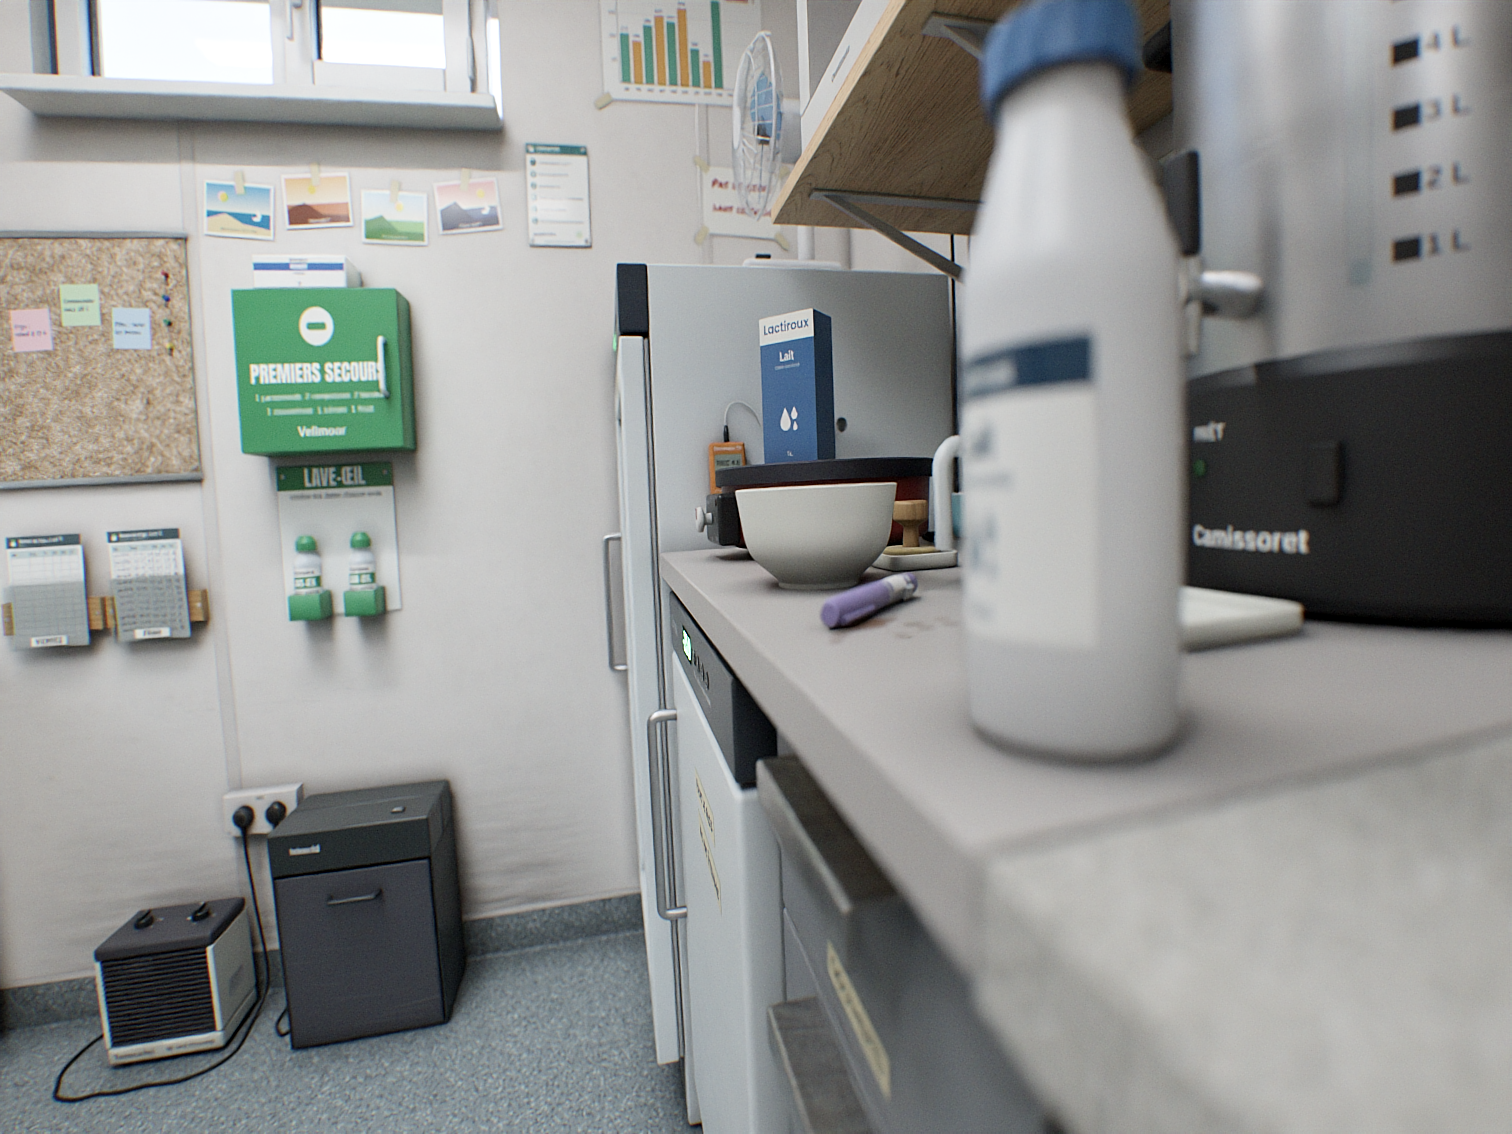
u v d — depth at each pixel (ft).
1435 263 1.000
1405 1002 0.321
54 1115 3.952
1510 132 0.949
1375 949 0.359
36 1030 4.651
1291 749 0.634
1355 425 1.071
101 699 4.675
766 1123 1.824
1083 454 0.605
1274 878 0.433
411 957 4.618
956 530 3.473
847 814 0.787
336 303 4.611
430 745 5.258
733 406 3.661
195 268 4.675
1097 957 0.374
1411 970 0.341
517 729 5.416
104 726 4.688
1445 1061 0.286
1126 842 0.493
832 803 1.151
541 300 5.285
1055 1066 0.401
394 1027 4.612
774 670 1.115
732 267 3.618
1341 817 0.502
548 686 5.458
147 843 4.794
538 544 5.382
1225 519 1.278
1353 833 0.478
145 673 4.739
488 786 5.383
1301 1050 0.299
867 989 1.101
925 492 2.877
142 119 4.544
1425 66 0.987
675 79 5.428
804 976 1.506
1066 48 0.613
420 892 4.612
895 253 4.975
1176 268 0.620
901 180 3.013
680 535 3.629
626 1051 4.443
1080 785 0.593
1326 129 1.079
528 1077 4.247
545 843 5.516
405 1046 4.516
